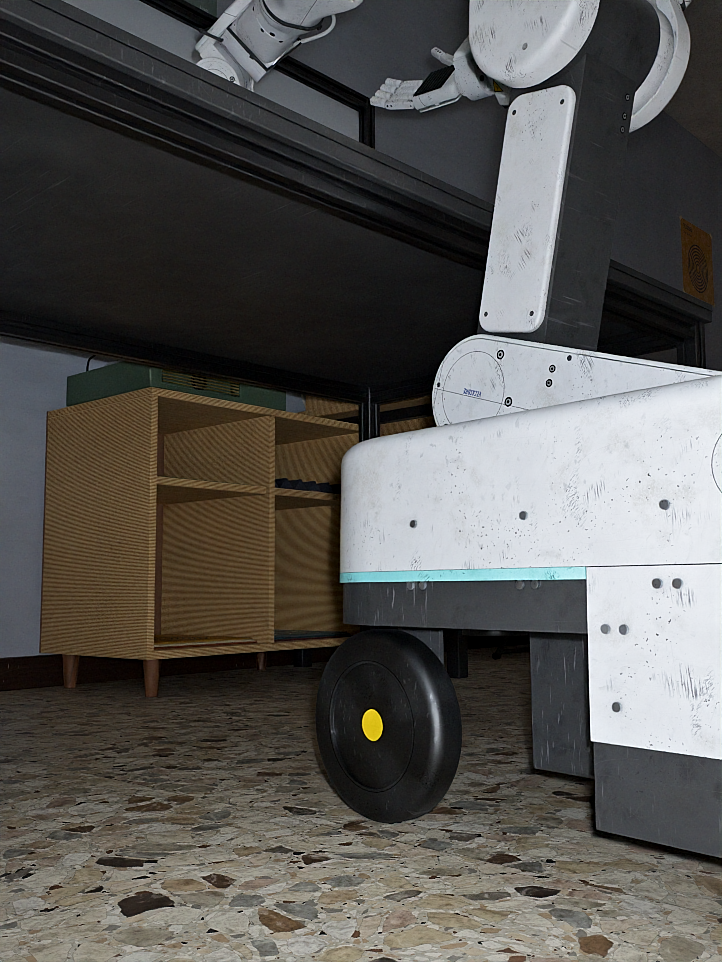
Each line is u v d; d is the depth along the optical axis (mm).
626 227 4821
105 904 704
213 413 2277
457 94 1594
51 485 2299
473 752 1330
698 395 688
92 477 2184
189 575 2467
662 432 707
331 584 2598
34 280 1482
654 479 708
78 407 2245
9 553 2257
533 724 941
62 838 892
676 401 701
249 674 2568
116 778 1169
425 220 1204
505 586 811
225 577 2371
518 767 1219
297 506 2640
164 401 2129
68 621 2204
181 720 1678
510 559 804
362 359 1998
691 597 679
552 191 1055
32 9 818
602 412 748
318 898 711
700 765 668
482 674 2521
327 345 1881
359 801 944
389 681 930
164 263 1406
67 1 1833
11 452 2280
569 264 1070
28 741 1466
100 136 1015
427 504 882
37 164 1082
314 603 2636
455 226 1234
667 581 694
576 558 754
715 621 664
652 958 597
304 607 2660
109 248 1344
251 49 1378
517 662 2919
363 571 942
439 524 869
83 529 2192
